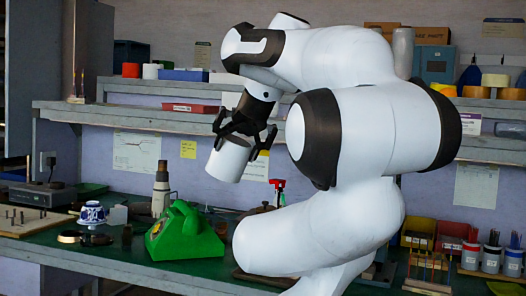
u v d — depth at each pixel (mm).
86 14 2385
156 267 1377
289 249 768
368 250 642
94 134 2318
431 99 605
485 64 4840
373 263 1403
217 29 5784
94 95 2605
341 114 559
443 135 587
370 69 623
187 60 5947
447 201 1813
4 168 5364
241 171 1179
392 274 1394
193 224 1411
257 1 5593
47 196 1885
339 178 588
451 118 594
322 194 664
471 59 4879
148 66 2411
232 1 5695
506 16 4762
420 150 585
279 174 2024
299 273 837
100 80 2385
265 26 5585
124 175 2279
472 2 4853
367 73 621
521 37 4731
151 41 6092
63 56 2355
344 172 580
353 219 602
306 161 572
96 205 1678
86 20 2389
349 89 590
